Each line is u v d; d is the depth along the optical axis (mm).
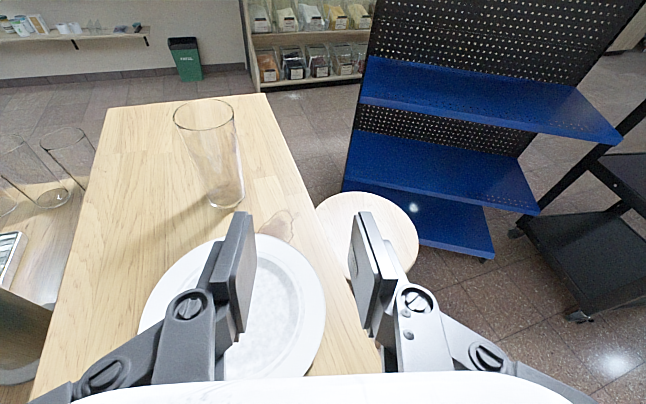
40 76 2505
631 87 3485
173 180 438
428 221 1594
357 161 1350
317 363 281
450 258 1601
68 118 2244
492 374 51
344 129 2413
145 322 281
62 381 257
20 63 2397
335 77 2866
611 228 1584
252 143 516
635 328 1398
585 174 2221
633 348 1331
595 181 2169
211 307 73
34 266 482
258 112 588
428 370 62
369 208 841
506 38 1081
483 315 1388
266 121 567
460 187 1275
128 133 510
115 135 503
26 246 506
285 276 331
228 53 2895
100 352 275
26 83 2506
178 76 2852
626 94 3330
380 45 1191
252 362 273
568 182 1313
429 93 1021
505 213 1871
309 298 311
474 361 69
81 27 2357
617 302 1150
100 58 2560
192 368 60
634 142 2602
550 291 1503
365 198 866
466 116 951
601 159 1218
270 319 302
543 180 2133
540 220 1588
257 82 2601
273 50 2760
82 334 284
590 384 1214
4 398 360
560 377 1225
